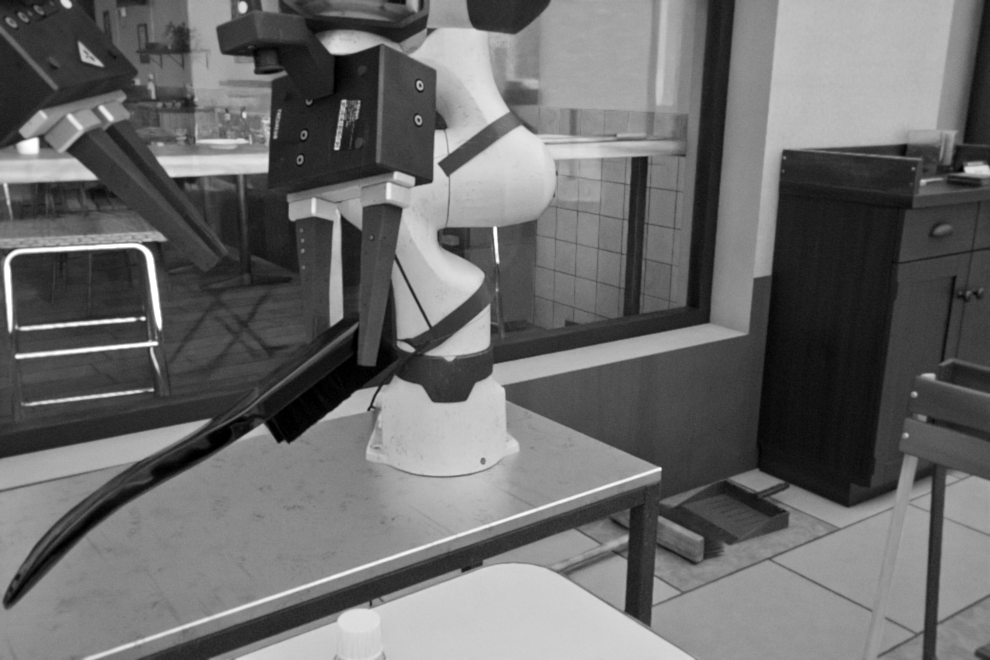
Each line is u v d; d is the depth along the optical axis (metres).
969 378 1.097
